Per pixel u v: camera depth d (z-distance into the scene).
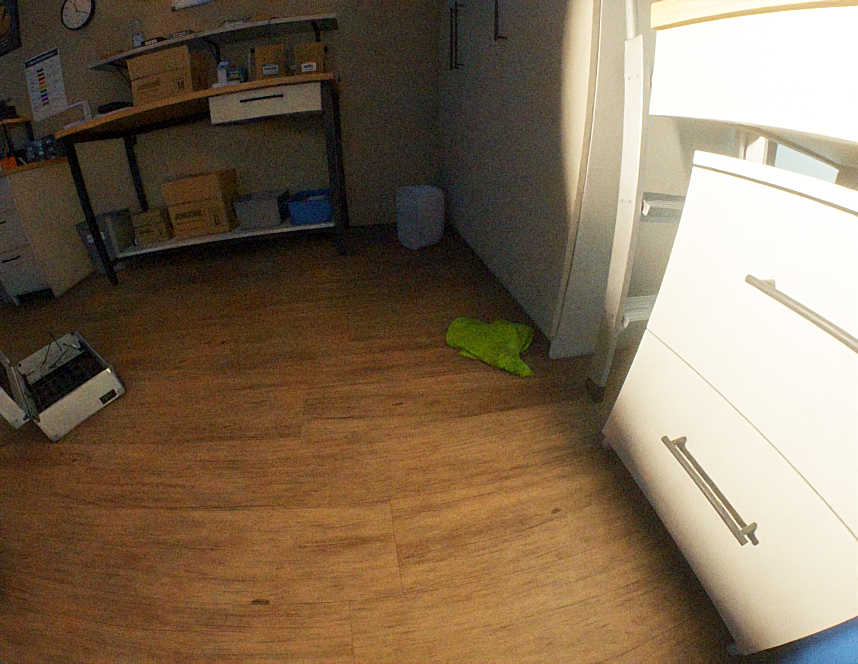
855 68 0.107
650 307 0.701
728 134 0.633
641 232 0.753
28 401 0.573
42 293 1.334
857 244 0.177
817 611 0.173
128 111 1.014
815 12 0.114
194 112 1.443
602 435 0.688
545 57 0.655
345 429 0.716
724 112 0.235
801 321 0.244
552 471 0.618
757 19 0.162
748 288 0.306
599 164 0.641
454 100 1.440
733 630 0.271
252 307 1.196
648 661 0.301
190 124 1.552
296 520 0.524
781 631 0.205
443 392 0.821
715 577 0.326
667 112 0.304
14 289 1.223
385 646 0.354
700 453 0.386
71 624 0.271
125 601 0.337
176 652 0.295
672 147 0.638
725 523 0.297
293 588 0.418
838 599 0.157
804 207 0.223
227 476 0.588
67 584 0.323
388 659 0.338
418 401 0.794
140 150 1.540
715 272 0.351
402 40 1.551
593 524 0.512
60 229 1.357
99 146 1.438
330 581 0.435
